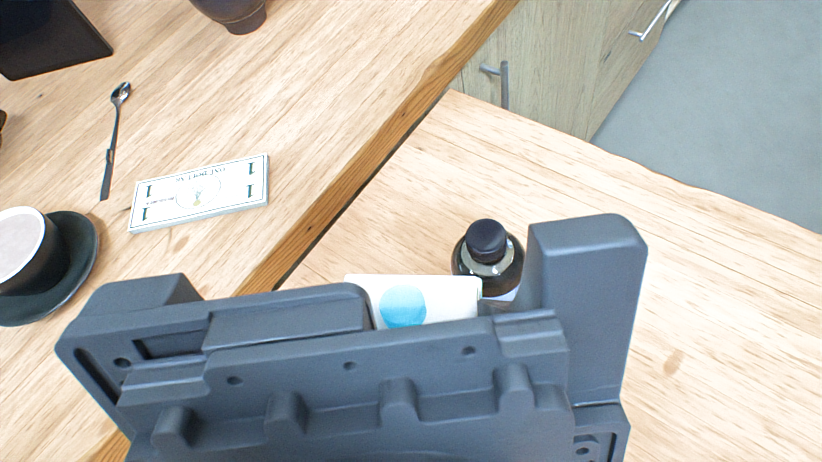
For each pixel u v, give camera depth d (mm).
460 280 217
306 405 90
